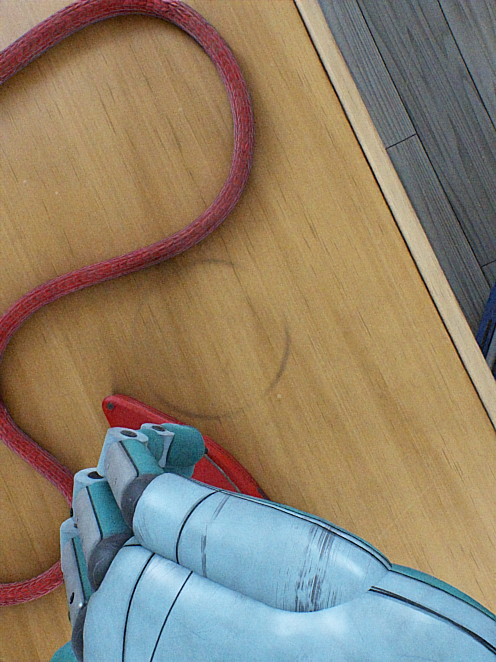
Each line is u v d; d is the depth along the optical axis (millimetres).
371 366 306
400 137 1173
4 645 335
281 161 310
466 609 127
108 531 177
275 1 310
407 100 1171
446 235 1165
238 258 314
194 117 316
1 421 322
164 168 319
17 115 329
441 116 1163
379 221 304
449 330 302
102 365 325
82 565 199
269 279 312
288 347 311
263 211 312
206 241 316
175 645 143
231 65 302
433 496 303
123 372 324
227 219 315
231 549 143
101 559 165
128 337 323
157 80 318
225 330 316
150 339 321
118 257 312
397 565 142
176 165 318
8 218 331
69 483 317
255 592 139
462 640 120
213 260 316
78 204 325
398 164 1175
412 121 1170
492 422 301
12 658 334
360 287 306
